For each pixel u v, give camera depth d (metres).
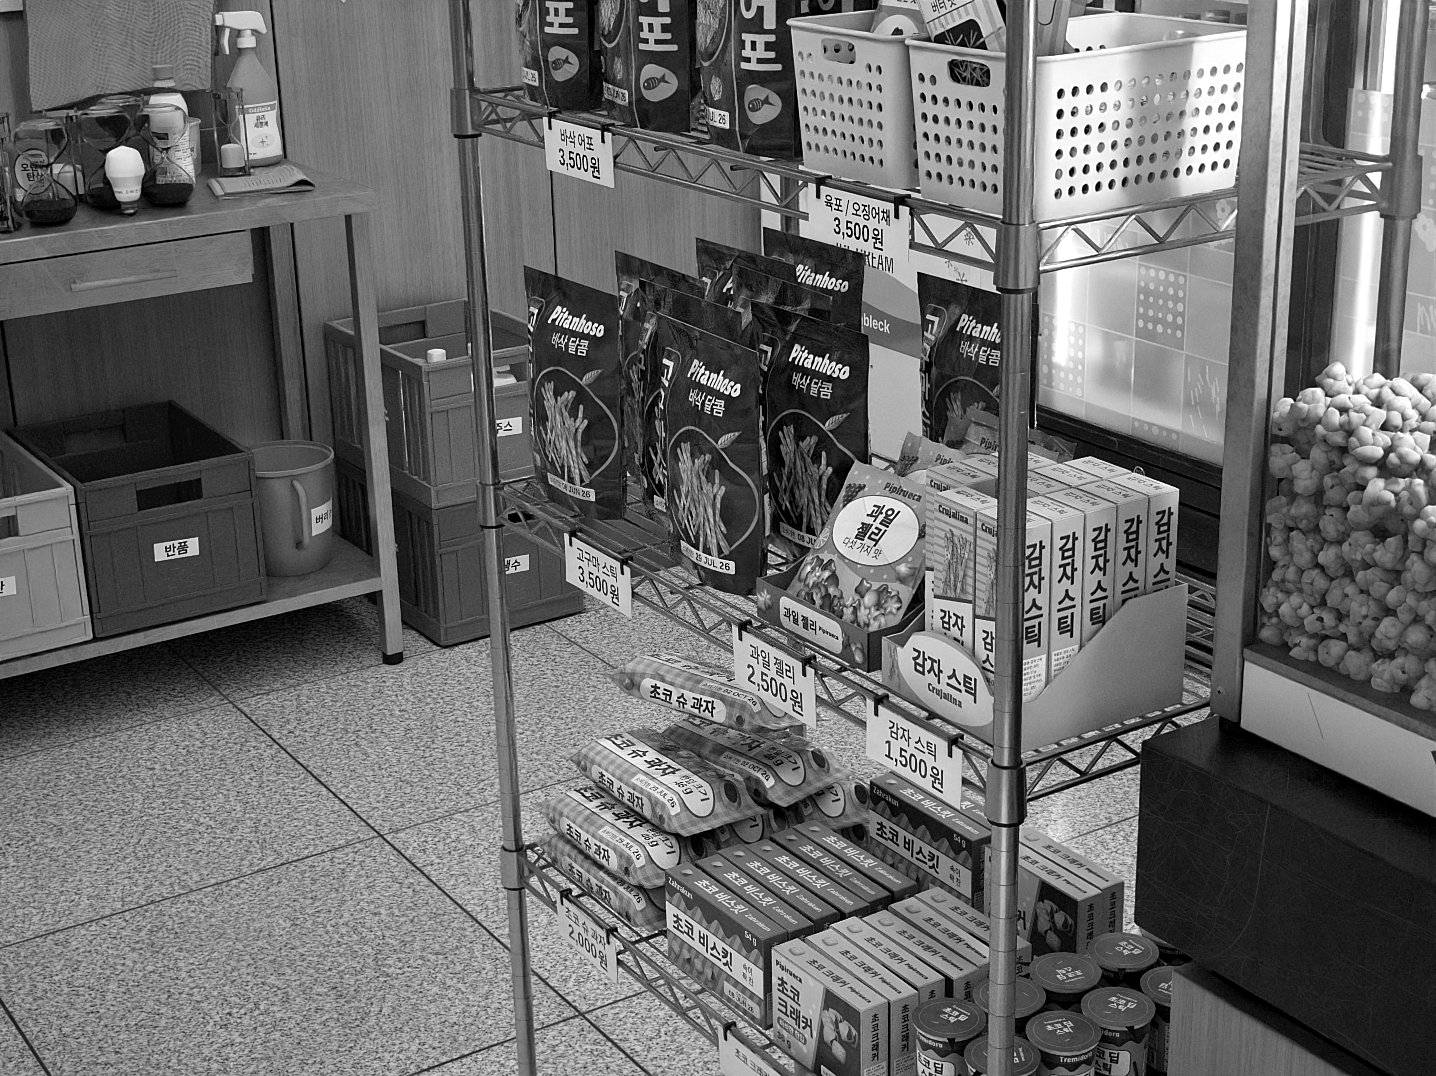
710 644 4.015
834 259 2.055
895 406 4.300
